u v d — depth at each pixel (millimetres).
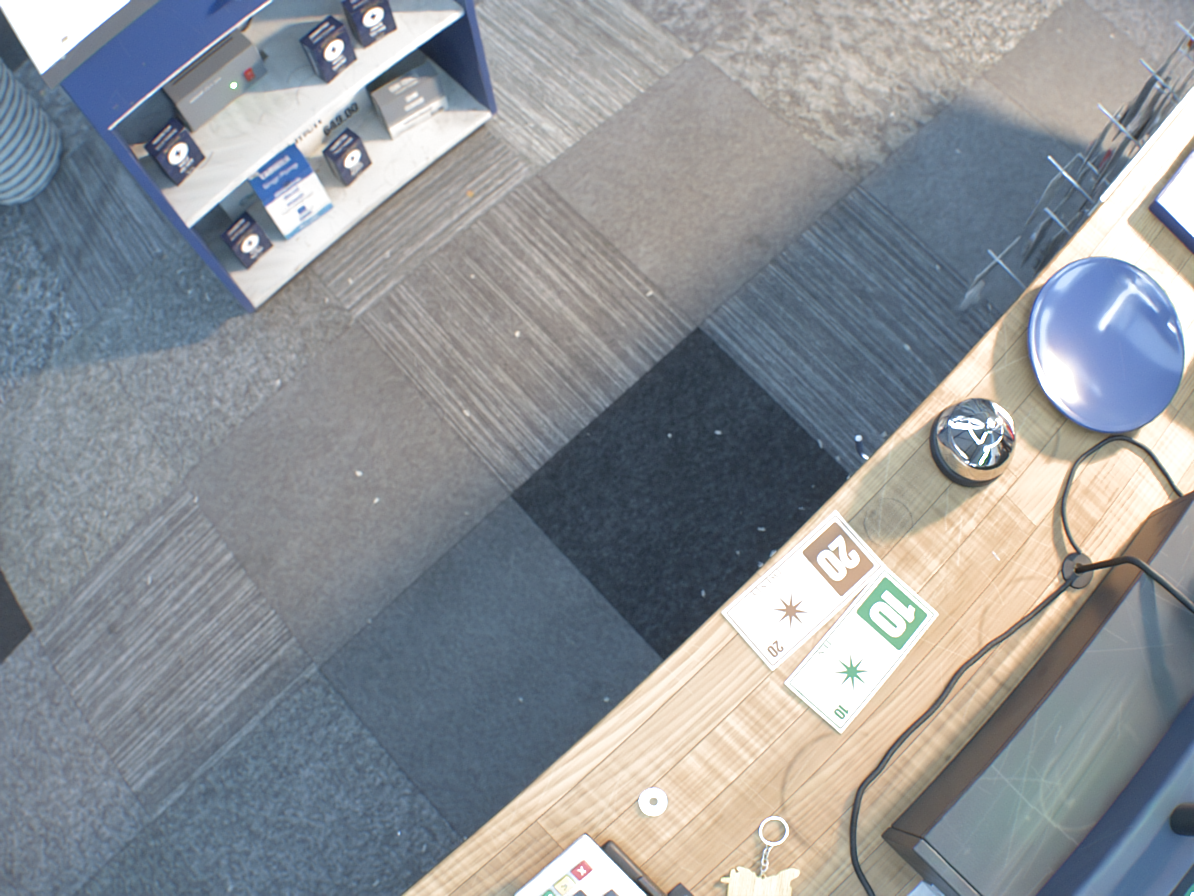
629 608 1722
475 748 1645
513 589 1736
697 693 788
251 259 1820
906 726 773
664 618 1715
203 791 1615
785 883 732
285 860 1576
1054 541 820
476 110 1941
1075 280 890
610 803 760
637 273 1930
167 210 1430
